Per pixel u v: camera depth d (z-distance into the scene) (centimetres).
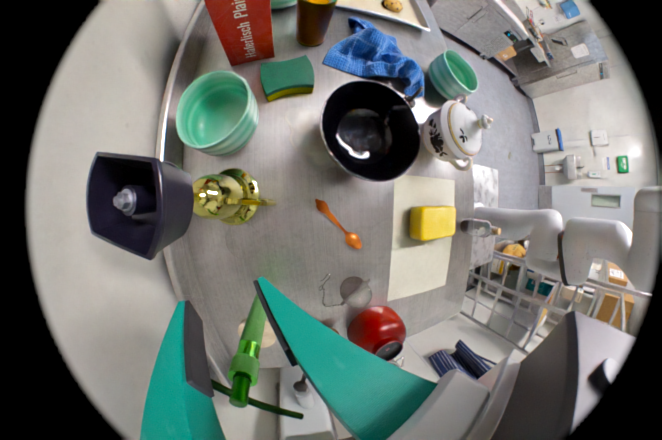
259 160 25.8
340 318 31.2
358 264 31.3
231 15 12.1
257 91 24.5
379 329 27.2
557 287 62.3
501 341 75.1
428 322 38.0
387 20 29.5
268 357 27.8
